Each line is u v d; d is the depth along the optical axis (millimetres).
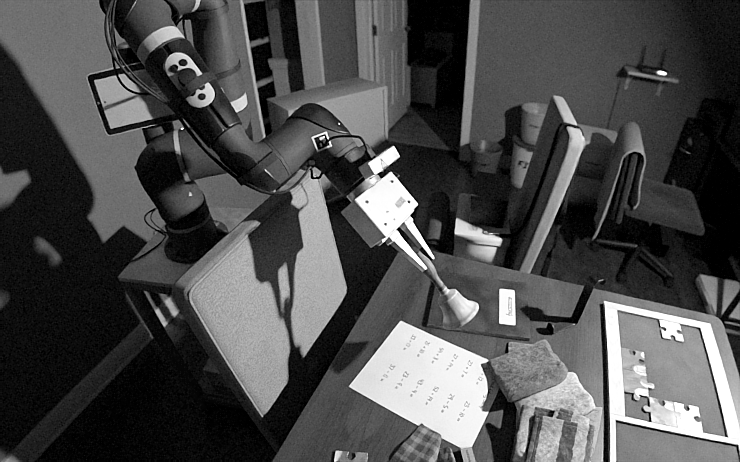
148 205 1677
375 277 2153
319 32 2653
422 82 4331
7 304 1124
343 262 2265
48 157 1191
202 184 1980
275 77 3214
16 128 1060
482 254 1462
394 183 732
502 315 915
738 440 587
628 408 690
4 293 1110
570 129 1110
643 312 887
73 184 1308
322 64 2796
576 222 2521
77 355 1428
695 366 748
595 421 640
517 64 2698
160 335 1171
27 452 1202
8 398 1143
